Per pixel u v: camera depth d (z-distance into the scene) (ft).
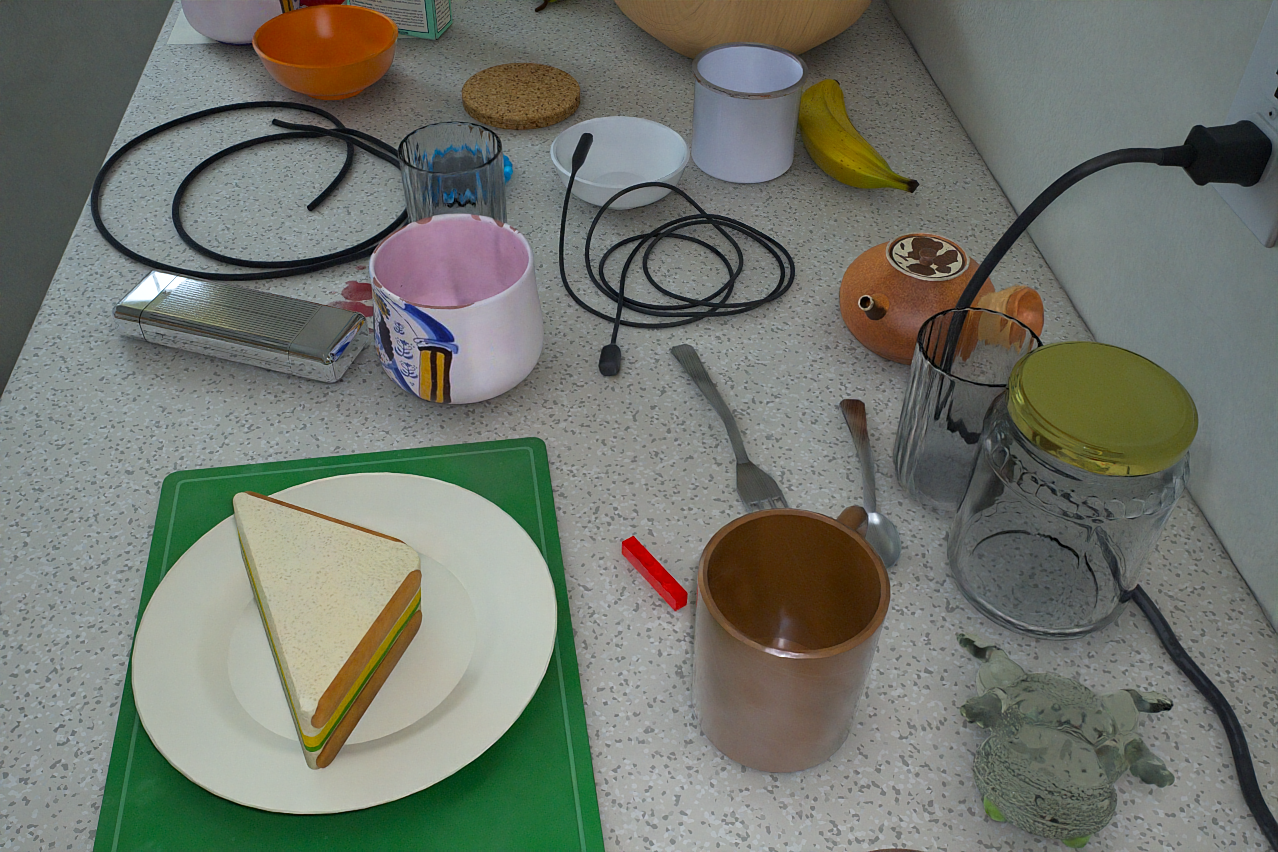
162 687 1.753
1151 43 2.269
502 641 1.835
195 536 2.041
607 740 1.787
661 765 1.757
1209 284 2.124
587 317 2.551
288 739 1.732
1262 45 1.906
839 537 1.707
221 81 3.305
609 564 2.042
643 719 1.815
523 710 1.731
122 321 2.412
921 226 2.841
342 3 3.699
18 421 2.273
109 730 1.781
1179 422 1.691
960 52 3.235
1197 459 2.196
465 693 1.770
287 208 2.839
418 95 3.270
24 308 5.753
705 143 2.928
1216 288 2.103
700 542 2.083
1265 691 1.878
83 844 1.647
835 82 3.196
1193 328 2.183
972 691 1.866
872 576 1.664
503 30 3.584
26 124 5.106
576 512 2.130
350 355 2.381
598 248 2.744
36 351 2.428
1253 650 1.936
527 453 2.210
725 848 1.663
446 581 1.960
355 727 1.753
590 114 3.212
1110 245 2.473
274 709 1.772
